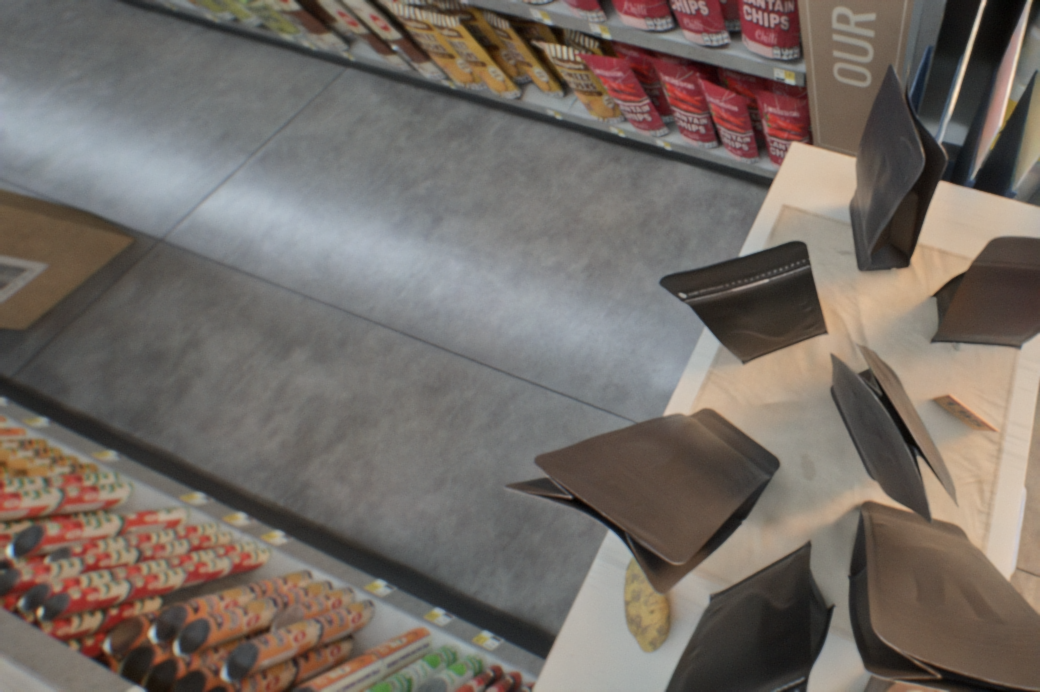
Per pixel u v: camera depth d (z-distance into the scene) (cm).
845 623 42.3
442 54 150.6
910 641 22.6
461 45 143.1
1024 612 27.6
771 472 44.4
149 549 94.6
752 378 51.9
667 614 41.3
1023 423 49.7
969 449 48.5
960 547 37.7
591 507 25.3
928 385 51.4
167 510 106.5
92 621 81.5
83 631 80.6
